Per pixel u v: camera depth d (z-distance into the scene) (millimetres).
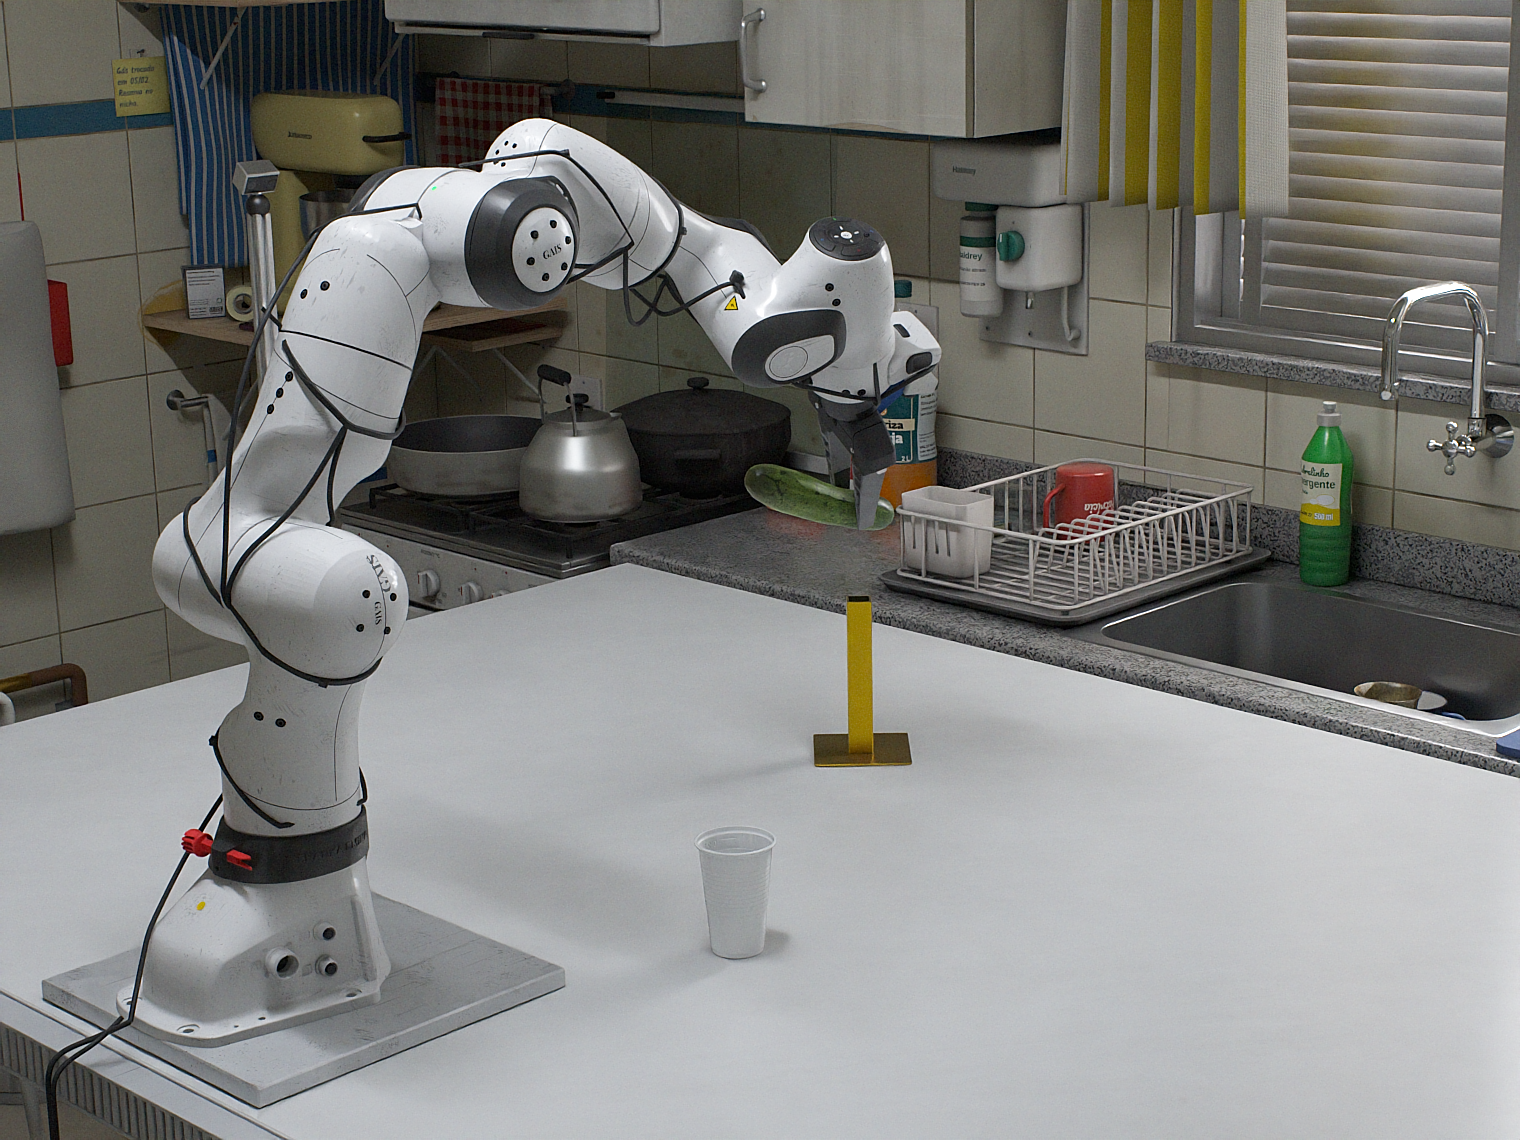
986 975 2272
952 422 4057
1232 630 3560
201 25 4406
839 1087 2073
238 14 4298
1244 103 3358
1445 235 3483
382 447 2170
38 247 4230
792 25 3713
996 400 3986
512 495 4063
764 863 2297
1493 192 3423
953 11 3505
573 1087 2082
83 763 2858
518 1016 2212
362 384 2142
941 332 4038
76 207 4369
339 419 2126
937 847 2564
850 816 2651
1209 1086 2062
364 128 4317
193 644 4662
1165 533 3489
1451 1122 1997
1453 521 3476
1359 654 3464
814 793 2718
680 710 2989
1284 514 3641
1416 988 2229
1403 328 3536
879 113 3630
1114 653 3263
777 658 3174
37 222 4325
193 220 4448
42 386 4275
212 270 4422
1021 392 3949
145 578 4573
